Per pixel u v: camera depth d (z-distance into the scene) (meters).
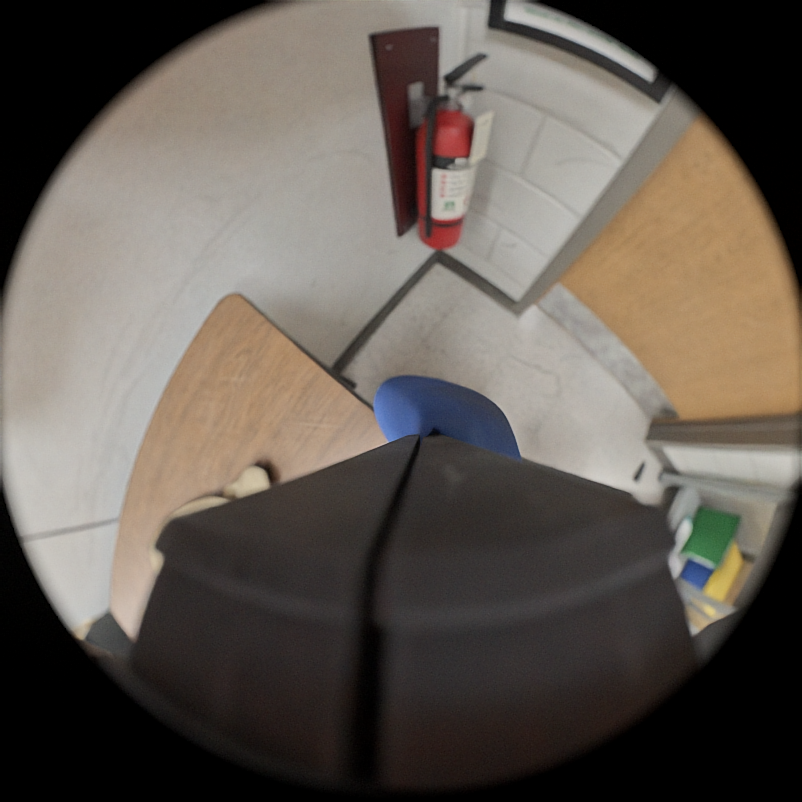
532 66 0.169
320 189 0.347
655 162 0.181
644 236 0.390
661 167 0.212
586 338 0.916
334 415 0.271
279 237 0.360
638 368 0.768
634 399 0.922
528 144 0.352
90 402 0.192
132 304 0.203
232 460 0.273
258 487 0.247
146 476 0.280
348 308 0.749
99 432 0.222
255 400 0.279
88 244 0.103
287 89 0.153
